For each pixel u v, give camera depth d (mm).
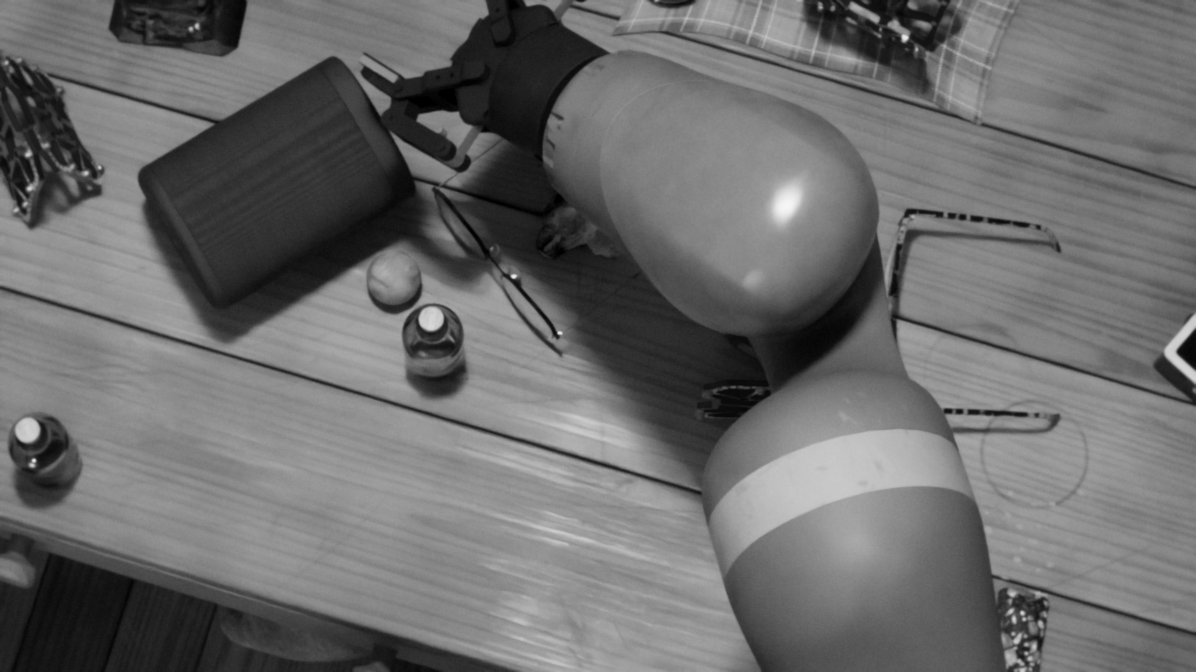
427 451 1704
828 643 1269
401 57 1771
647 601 1685
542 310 1731
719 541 1317
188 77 1761
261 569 1680
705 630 1682
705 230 1362
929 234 1754
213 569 1679
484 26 1549
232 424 1703
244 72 1764
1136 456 1722
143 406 1704
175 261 1729
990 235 1756
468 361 1720
